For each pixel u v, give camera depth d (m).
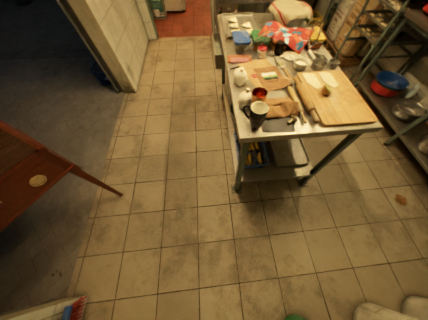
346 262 1.290
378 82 1.871
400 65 2.111
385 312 0.992
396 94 1.870
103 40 1.675
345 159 1.749
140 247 1.324
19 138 0.788
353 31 2.264
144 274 1.237
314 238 1.371
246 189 1.573
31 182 0.871
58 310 0.963
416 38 1.891
